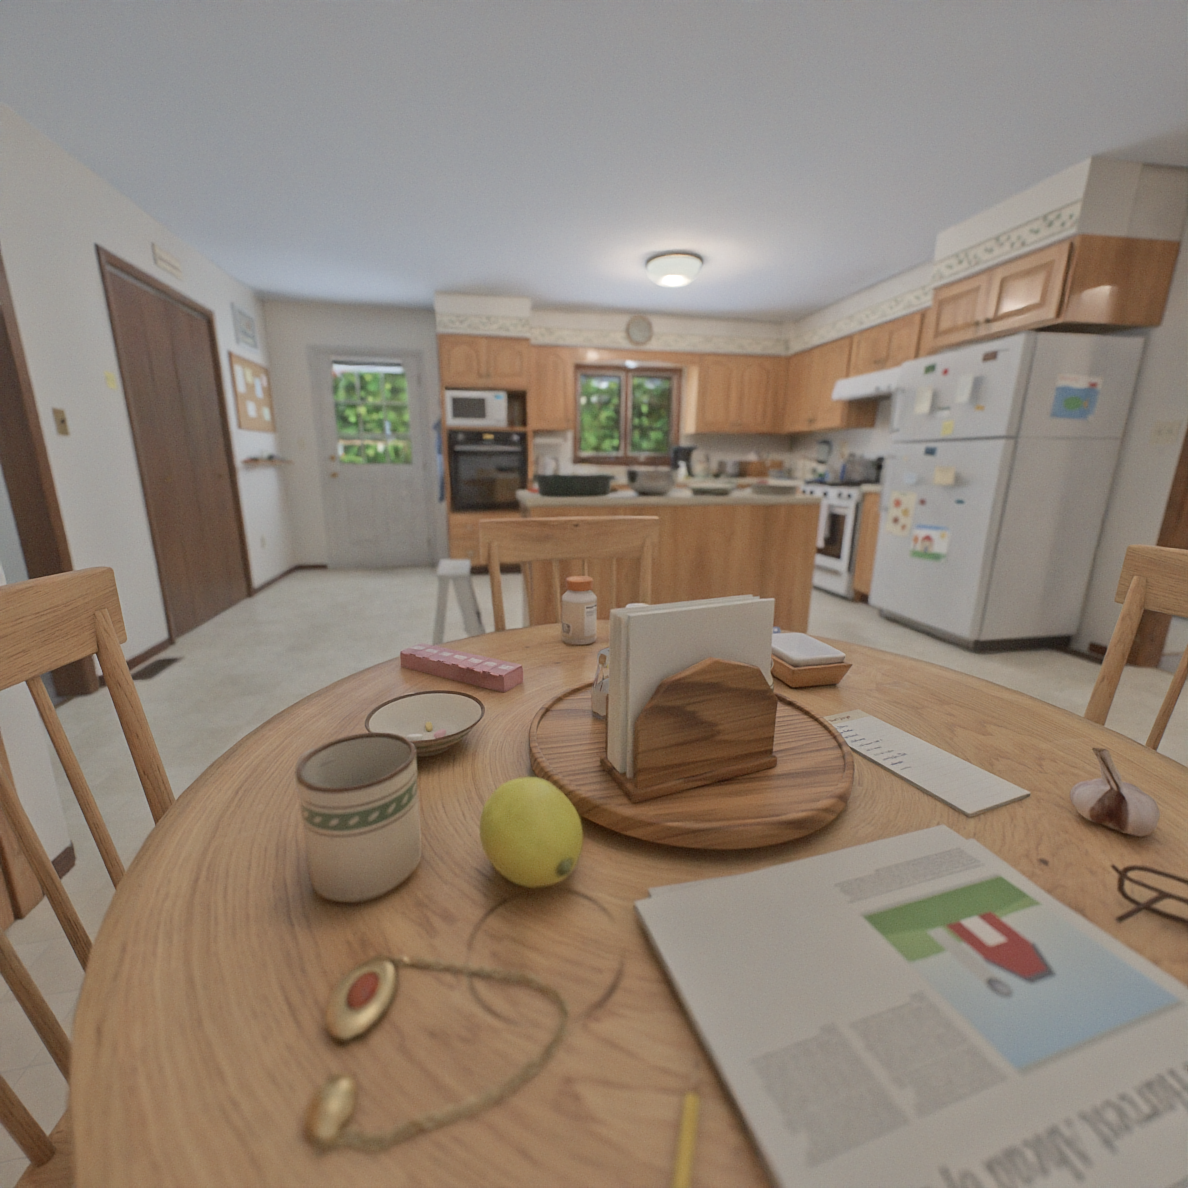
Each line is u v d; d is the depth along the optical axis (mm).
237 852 460
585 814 481
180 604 3387
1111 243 2701
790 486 2744
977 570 3056
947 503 3232
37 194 2408
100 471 2708
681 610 485
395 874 411
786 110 2231
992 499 2953
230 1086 290
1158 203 2698
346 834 386
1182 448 2779
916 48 1909
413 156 2576
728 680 492
